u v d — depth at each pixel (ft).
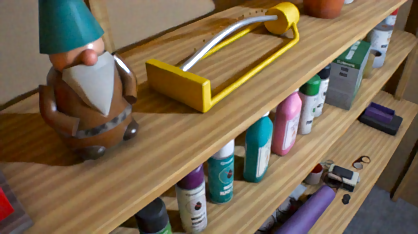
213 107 1.684
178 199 2.262
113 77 1.280
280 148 3.036
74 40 1.113
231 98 1.740
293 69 1.956
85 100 1.224
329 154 4.945
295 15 2.317
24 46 1.958
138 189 1.274
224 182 2.512
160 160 1.398
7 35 1.848
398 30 5.418
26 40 1.951
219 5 3.144
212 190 2.617
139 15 2.519
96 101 1.239
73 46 1.116
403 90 5.819
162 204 1.927
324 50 2.149
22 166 1.409
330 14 2.594
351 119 3.467
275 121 2.902
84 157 1.361
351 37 2.311
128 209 1.211
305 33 2.390
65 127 1.231
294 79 1.862
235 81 1.809
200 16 3.022
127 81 1.407
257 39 2.331
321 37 2.323
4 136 1.596
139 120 1.634
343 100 3.566
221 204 2.689
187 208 2.260
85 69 1.152
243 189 2.802
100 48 1.204
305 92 3.007
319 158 3.033
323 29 2.445
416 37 5.161
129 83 1.403
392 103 5.909
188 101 1.671
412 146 6.547
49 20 1.081
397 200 7.345
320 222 3.983
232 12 2.824
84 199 1.243
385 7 2.856
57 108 1.249
